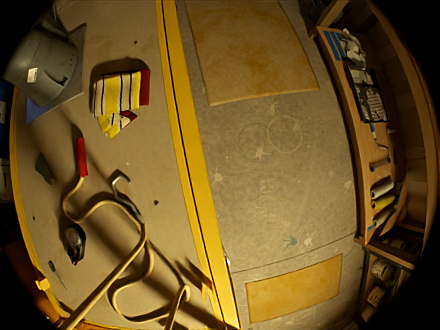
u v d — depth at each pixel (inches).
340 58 42.80
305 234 48.68
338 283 48.04
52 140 19.11
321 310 47.73
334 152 49.44
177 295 14.37
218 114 49.58
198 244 18.81
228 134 49.43
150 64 19.42
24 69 12.07
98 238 18.78
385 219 39.07
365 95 40.97
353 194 49.08
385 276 36.10
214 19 50.46
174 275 18.71
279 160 49.29
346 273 48.22
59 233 18.74
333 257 48.39
